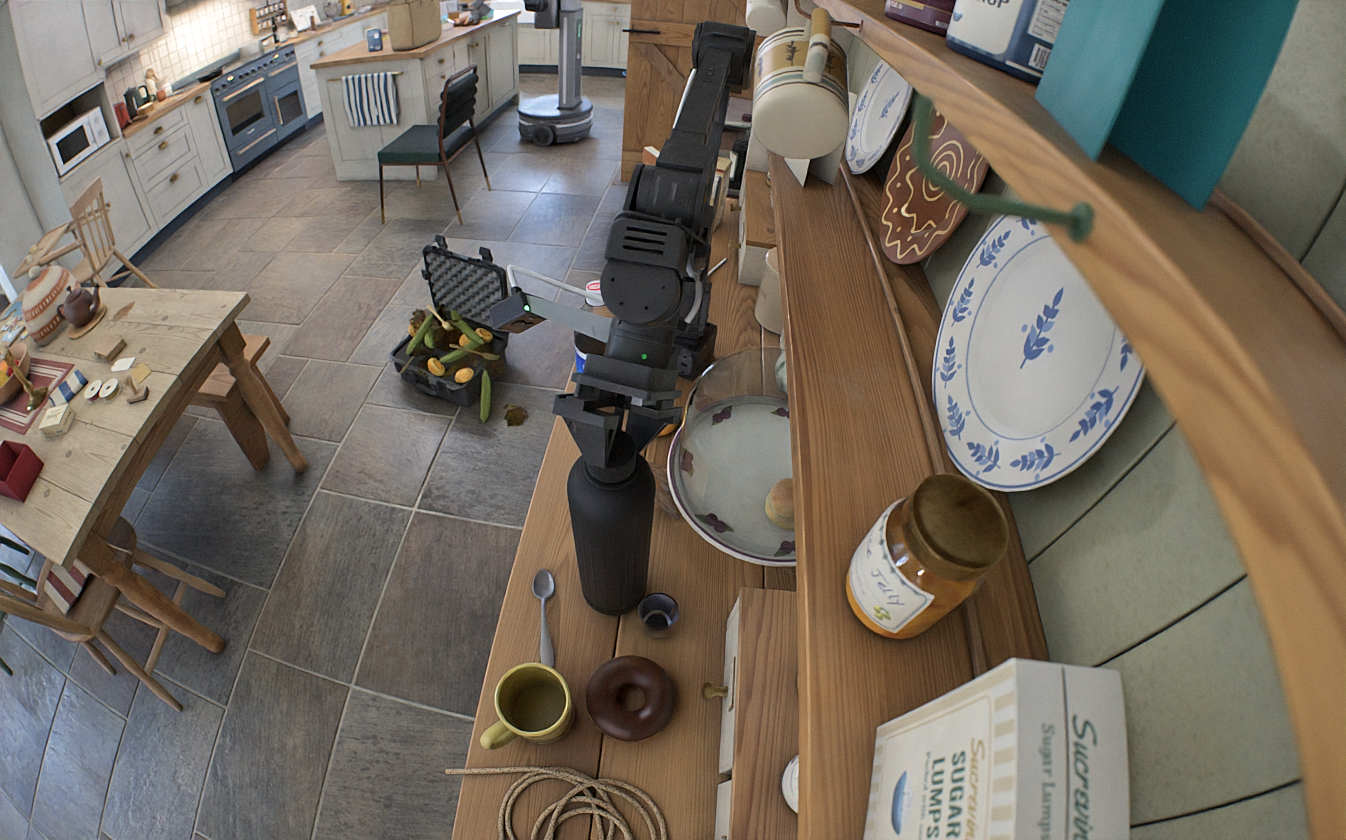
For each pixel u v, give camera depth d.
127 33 1.708
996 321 0.427
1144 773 0.201
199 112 2.530
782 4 0.799
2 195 1.295
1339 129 0.111
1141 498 0.262
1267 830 0.108
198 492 1.540
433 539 1.615
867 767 0.267
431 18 2.621
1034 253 0.387
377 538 1.581
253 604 1.338
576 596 0.666
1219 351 0.072
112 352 0.956
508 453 1.877
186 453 1.633
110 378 0.922
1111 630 0.265
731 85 0.730
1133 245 0.097
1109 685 0.170
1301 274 0.114
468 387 1.912
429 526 1.643
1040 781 0.145
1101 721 0.160
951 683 0.304
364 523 1.607
